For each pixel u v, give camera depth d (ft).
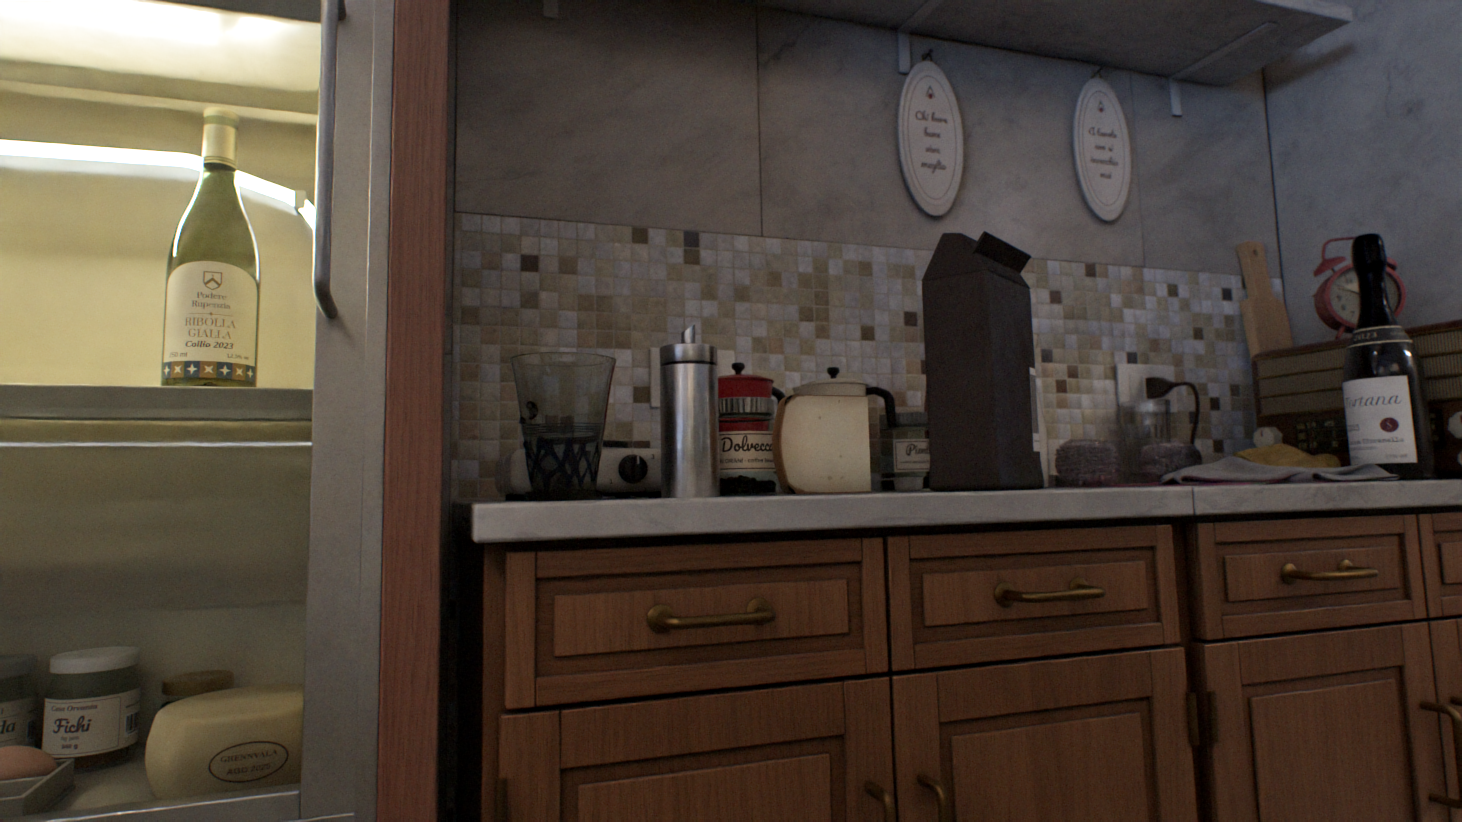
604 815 2.260
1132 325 4.854
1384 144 4.728
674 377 2.727
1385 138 4.724
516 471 2.834
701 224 4.072
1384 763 3.178
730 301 4.080
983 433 2.870
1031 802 2.679
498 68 3.838
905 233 4.435
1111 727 2.806
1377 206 4.757
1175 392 4.866
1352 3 4.904
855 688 2.523
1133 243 4.922
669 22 4.133
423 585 2.191
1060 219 4.771
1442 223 4.453
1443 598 3.367
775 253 4.182
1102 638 2.825
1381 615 3.247
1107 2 4.318
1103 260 4.838
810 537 2.604
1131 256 4.907
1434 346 3.832
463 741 3.070
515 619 2.236
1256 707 3.011
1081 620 2.830
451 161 3.726
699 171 4.099
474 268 3.709
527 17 3.907
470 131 3.767
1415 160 4.579
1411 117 4.601
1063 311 4.709
